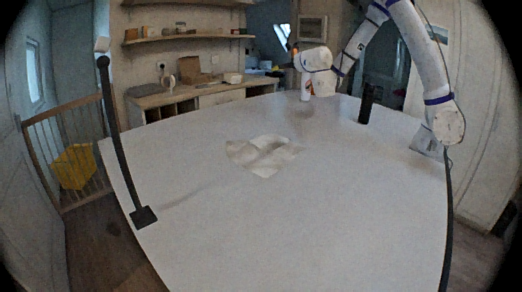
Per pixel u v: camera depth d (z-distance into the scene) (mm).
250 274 348
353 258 368
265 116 1114
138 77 1428
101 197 1606
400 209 485
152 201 511
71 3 1838
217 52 1858
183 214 480
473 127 1011
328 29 2218
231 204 521
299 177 631
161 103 1141
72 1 1780
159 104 1134
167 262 356
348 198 541
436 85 543
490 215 928
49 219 938
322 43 2362
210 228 447
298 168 675
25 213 616
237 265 365
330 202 529
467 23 717
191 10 1477
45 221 859
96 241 1171
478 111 934
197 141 832
